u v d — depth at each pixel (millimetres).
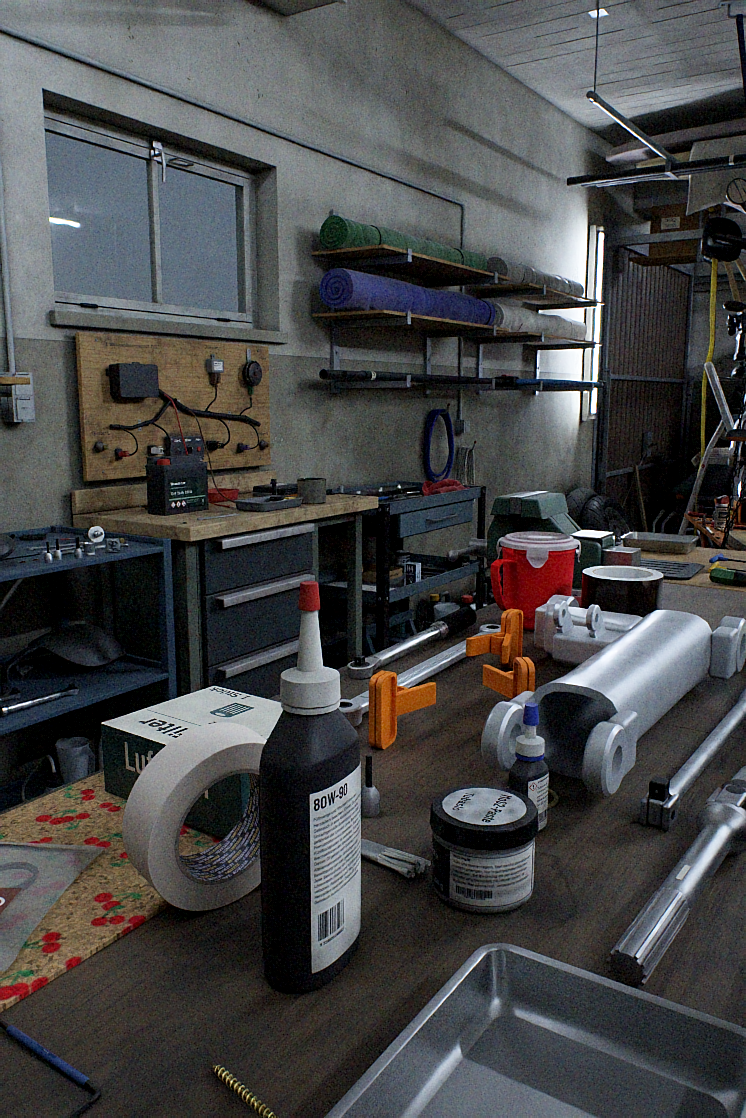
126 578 2670
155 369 2768
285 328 3404
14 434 2485
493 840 587
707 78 4779
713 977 537
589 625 1024
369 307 3477
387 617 3332
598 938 575
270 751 506
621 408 6765
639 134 4539
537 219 5179
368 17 3645
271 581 2753
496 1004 504
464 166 4415
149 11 2726
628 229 6473
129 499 2803
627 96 5067
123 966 546
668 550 2124
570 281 5150
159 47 2771
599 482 6330
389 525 3280
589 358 5966
